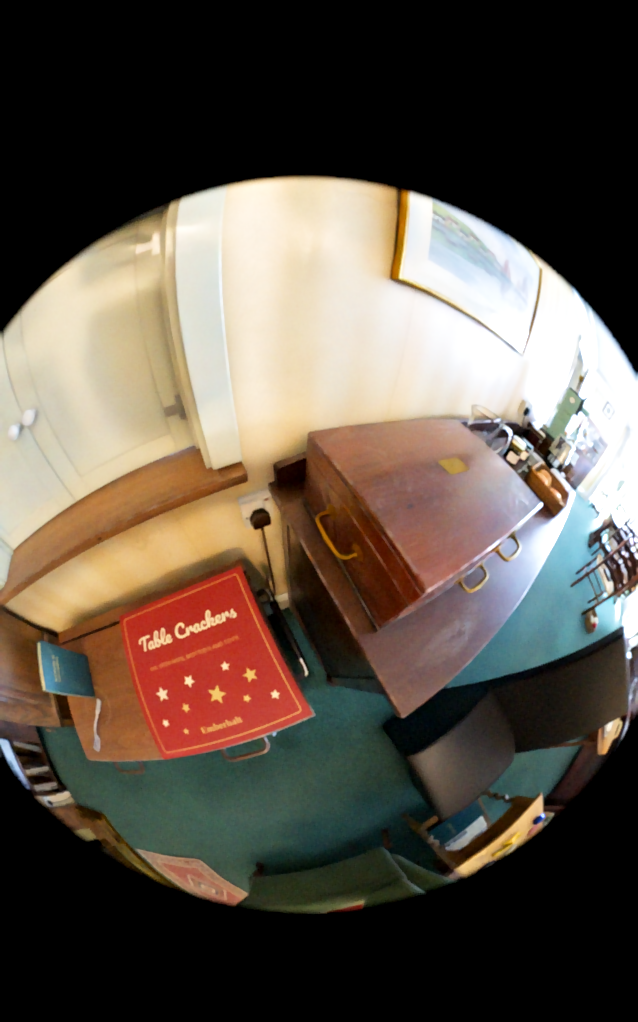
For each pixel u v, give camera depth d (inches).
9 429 4.35
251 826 20.53
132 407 11.89
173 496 14.33
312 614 28.25
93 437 11.48
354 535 11.67
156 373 10.88
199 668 14.97
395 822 20.43
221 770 28.94
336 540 14.18
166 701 13.11
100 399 9.72
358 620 12.96
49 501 11.82
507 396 23.07
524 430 32.29
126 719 12.88
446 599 13.69
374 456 11.46
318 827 21.30
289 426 16.28
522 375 19.33
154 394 12.16
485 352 14.70
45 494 11.17
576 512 81.04
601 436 49.22
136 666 14.22
